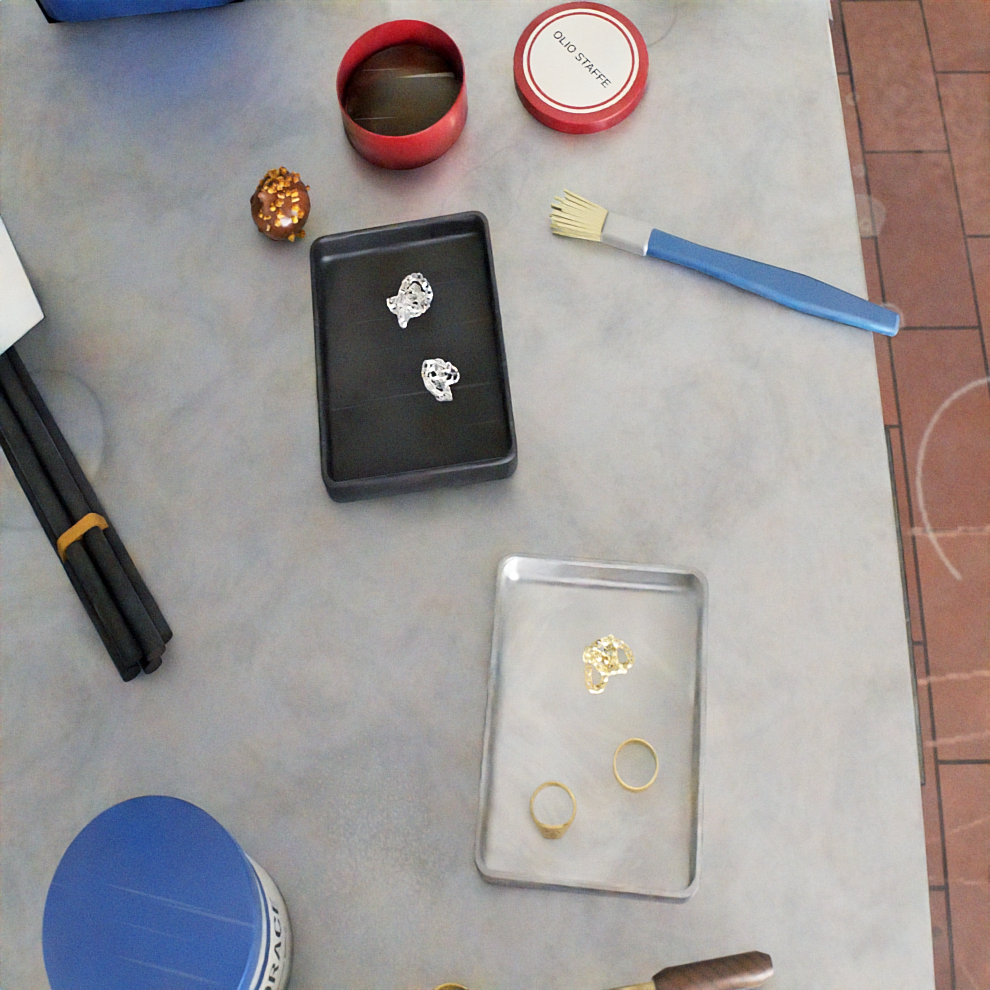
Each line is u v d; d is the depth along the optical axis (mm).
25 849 550
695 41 671
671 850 503
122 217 684
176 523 604
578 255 628
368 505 592
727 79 658
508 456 569
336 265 644
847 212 614
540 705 536
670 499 569
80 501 597
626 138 653
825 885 490
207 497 607
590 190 643
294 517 595
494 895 511
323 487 599
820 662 527
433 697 550
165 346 646
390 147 651
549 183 649
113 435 629
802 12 668
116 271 670
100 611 572
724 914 493
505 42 691
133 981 436
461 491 587
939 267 1557
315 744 549
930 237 1576
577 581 555
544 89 662
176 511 607
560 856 509
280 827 537
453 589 568
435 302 626
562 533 571
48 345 658
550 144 658
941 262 1559
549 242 634
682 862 500
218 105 705
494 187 653
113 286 666
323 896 522
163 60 726
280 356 632
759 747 517
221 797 546
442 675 553
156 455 621
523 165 656
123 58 732
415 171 665
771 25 668
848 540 547
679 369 594
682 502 567
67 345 656
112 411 635
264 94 703
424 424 600
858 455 562
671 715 525
